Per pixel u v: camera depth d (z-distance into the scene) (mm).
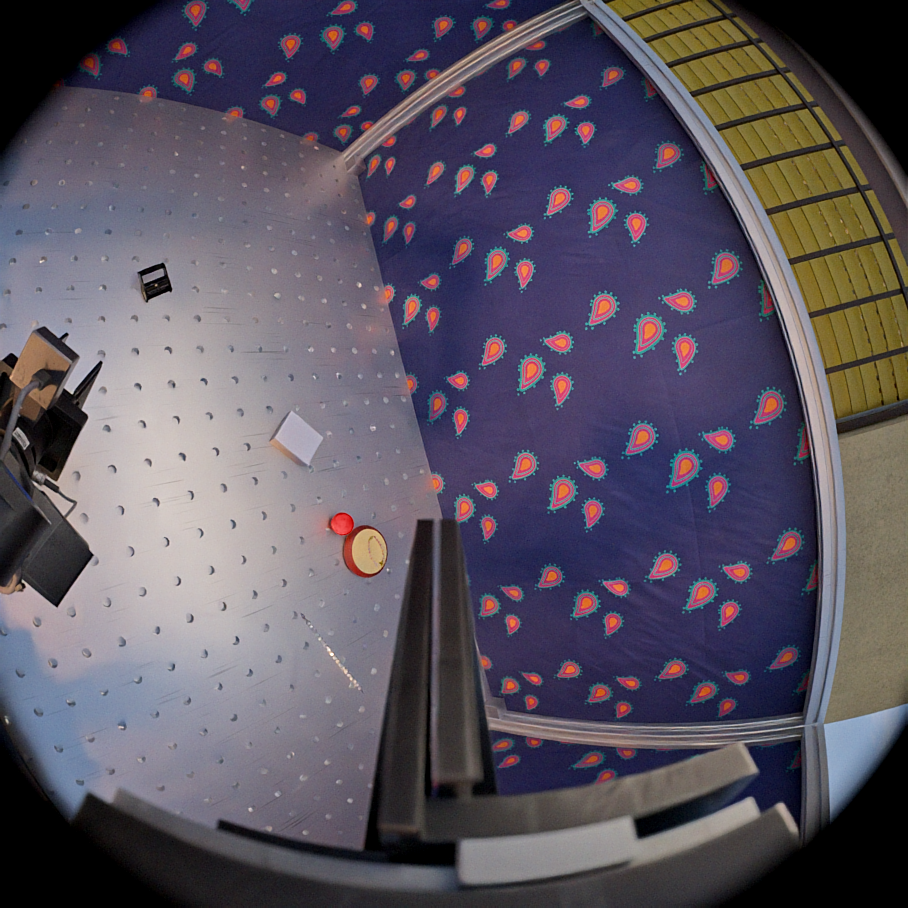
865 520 477
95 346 364
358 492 671
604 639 638
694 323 489
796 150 451
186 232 483
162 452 427
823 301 557
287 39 416
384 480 736
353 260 775
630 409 571
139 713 307
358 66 542
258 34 378
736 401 469
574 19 434
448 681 55
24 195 248
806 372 370
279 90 541
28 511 120
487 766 79
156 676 344
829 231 501
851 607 492
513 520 724
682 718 547
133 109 376
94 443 354
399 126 730
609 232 538
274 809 381
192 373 477
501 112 593
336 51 485
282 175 653
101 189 356
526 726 719
